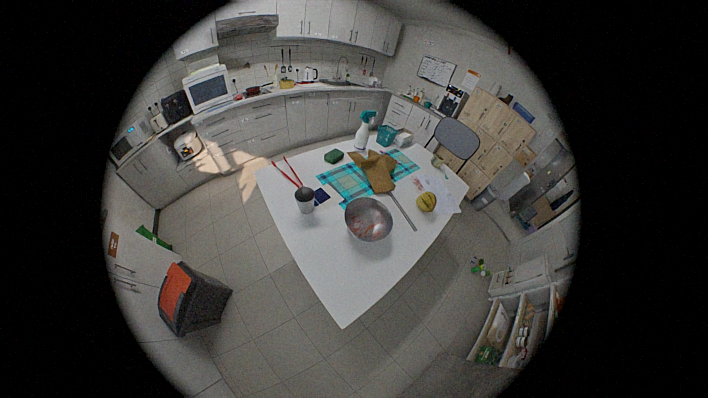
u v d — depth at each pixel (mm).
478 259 1312
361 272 427
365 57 1582
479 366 353
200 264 921
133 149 438
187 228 1058
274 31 671
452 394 304
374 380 653
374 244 484
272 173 603
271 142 1552
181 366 254
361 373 687
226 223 1180
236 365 568
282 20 571
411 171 747
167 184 965
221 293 737
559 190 967
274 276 1018
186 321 393
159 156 724
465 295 1065
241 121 1114
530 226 1790
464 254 1330
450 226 1523
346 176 644
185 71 525
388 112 2065
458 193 727
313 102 1444
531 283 570
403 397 500
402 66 1677
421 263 1227
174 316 344
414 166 782
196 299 488
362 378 662
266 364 637
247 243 1120
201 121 821
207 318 595
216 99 848
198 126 831
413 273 1168
